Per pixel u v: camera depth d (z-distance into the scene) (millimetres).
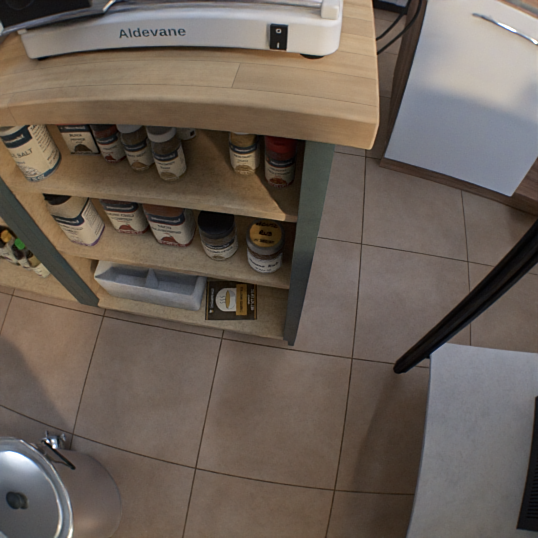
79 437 1059
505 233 1342
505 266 571
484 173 1253
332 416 1092
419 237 1334
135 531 943
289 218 614
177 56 370
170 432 1075
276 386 1131
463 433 844
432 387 897
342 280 1269
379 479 1009
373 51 374
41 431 1060
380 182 1432
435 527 746
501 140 1101
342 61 364
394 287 1256
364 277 1272
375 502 980
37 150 593
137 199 633
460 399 880
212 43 356
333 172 1451
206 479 1019
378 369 1146
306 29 326
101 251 864
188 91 344
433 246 1319
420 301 1235
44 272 1112
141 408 1103
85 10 299
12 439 728
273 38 336
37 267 1077
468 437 838
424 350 916
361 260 1298
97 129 575
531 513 672
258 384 1134
